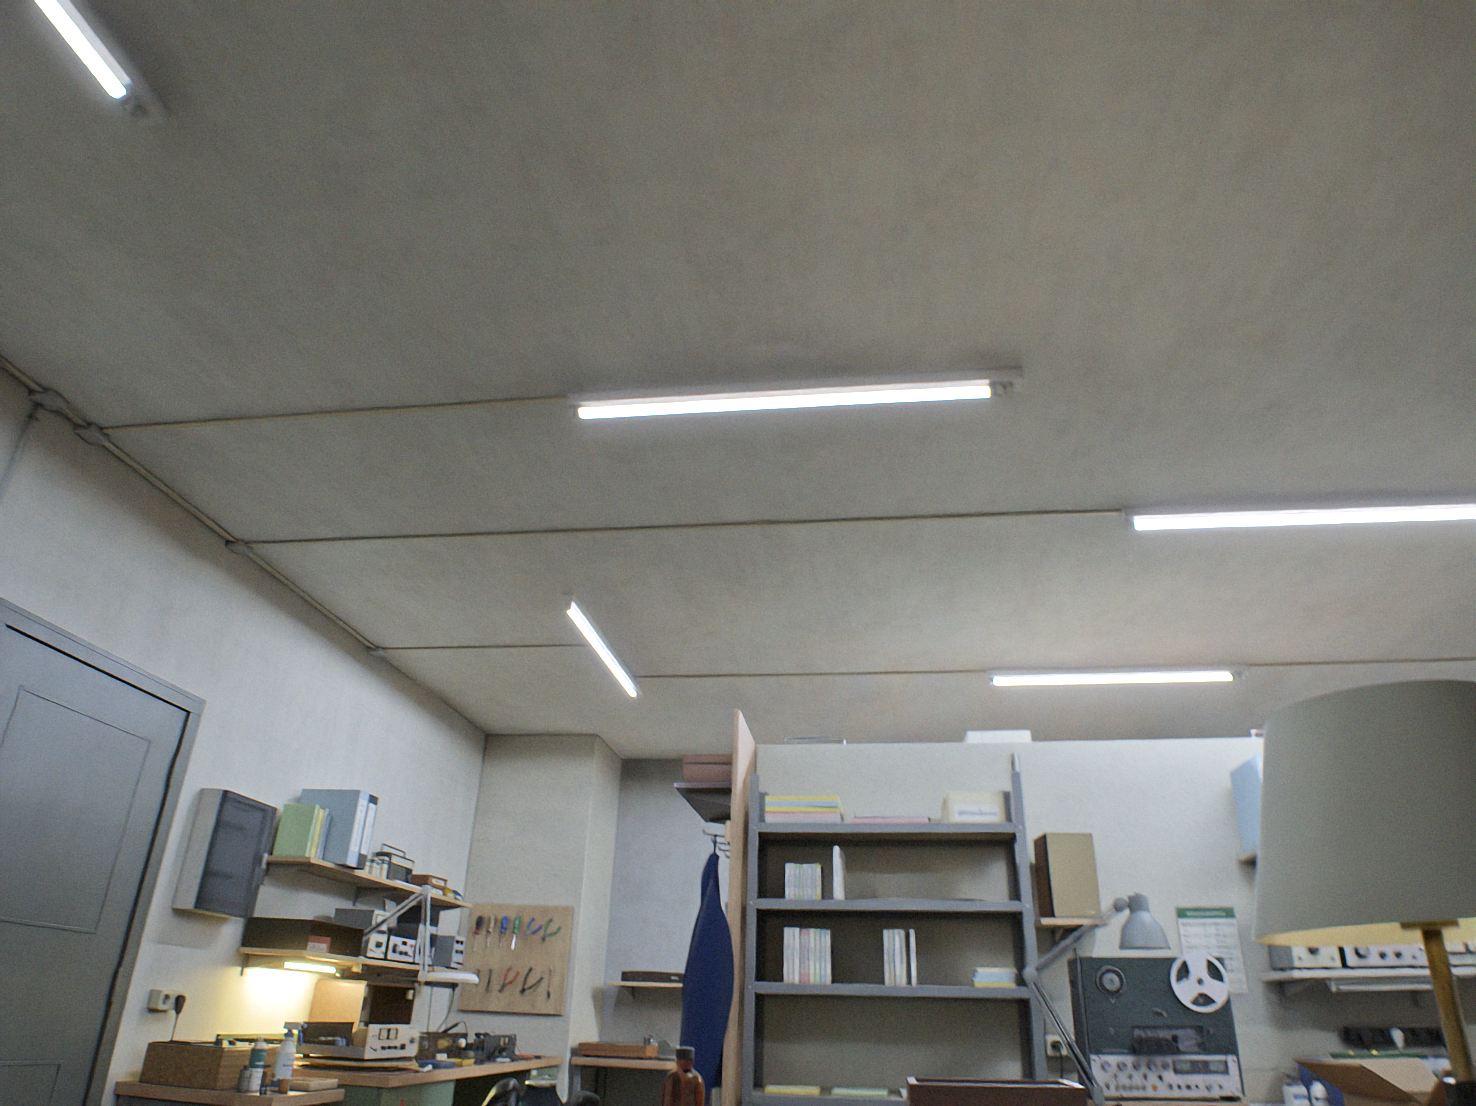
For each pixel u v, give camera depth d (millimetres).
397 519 3456
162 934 3208
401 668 4993
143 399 2795
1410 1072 1552
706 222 2114
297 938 3588
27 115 1865
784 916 3542
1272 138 1845
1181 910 3372
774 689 5107
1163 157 1903
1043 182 1977
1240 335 2391
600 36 1705
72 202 2083
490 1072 4186
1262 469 2965
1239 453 2887
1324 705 1050
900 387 2579
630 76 1780
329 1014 3986
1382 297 2238
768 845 3678
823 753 3826
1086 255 2163
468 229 2150
